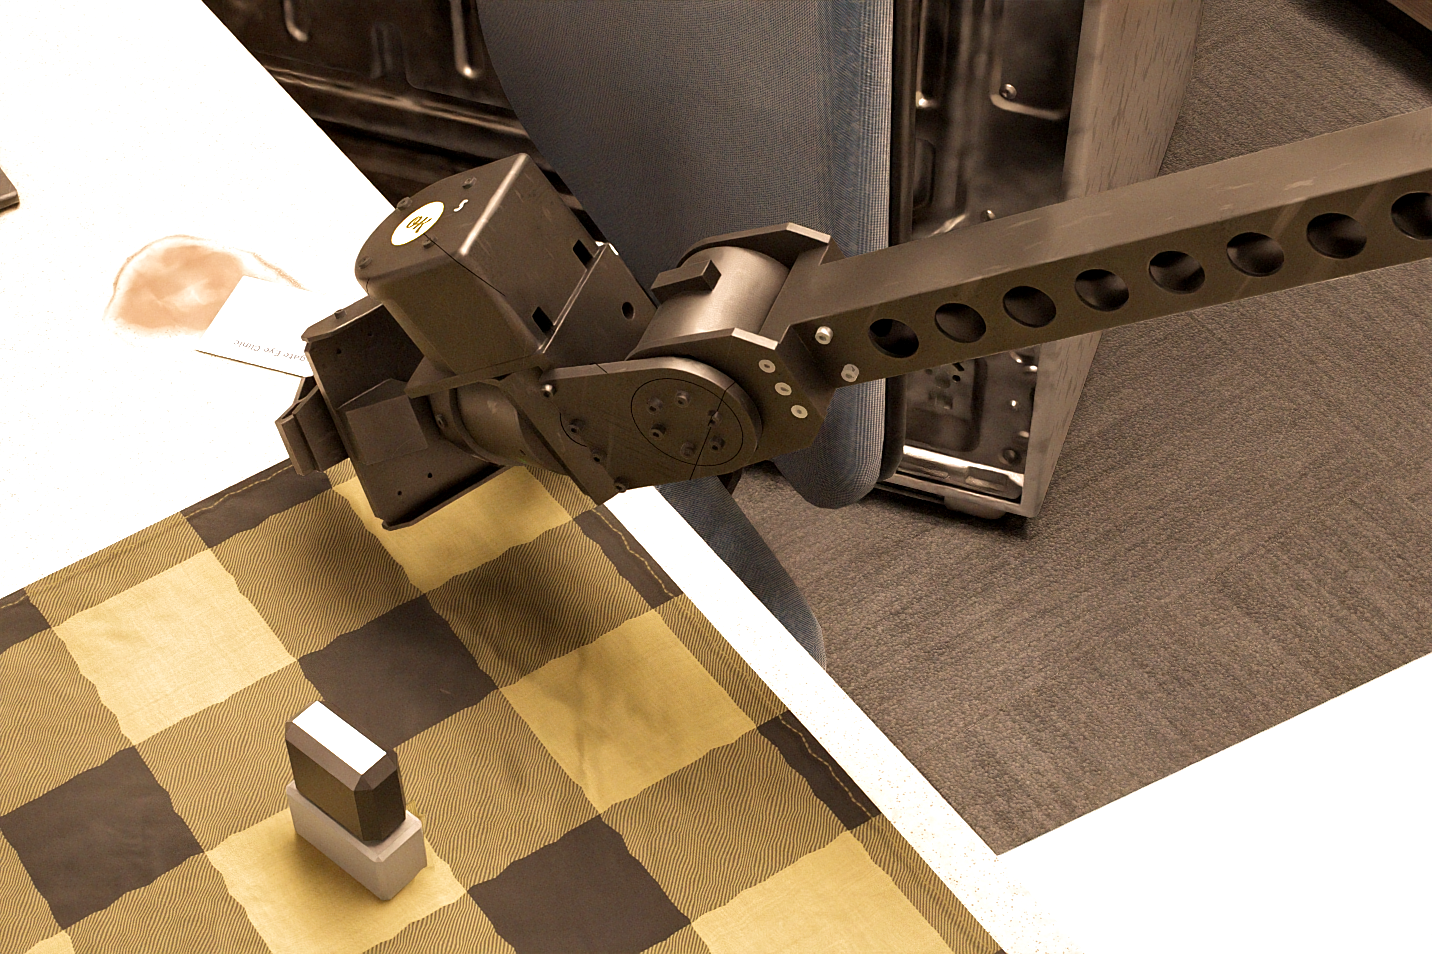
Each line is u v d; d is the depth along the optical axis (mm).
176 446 1095
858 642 1959
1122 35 1734
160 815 963
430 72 1871
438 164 1949
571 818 961
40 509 1071
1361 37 2465
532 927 928
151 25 1297
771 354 849
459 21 1832
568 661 1013
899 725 1904
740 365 859
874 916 931
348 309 991
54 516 1068
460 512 1067
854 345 853
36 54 1281
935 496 2048
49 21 1300
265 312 1150
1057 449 2006
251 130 1239
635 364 872
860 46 1040
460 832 957
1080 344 1976
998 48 1698
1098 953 1106
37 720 994
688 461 894
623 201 1385
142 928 929
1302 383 2145
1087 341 2024
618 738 986
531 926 928
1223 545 2023
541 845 952
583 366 886
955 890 939
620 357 923
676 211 1304
